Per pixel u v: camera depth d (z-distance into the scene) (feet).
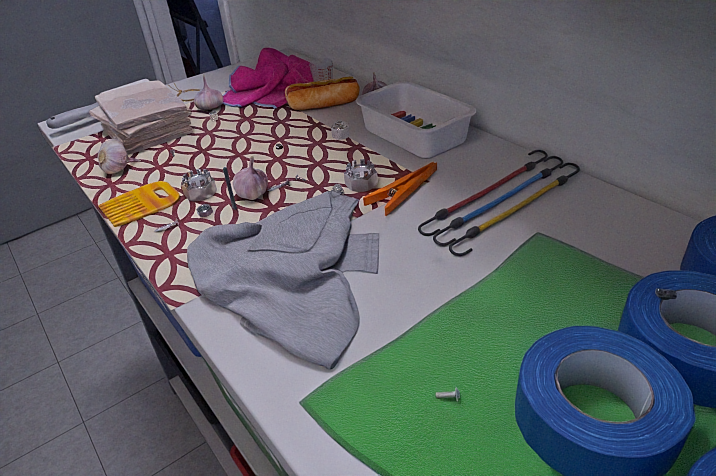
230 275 2.213
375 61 3.888
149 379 5.771
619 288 2.154
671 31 2.248
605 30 2.467
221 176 3.082
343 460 1.668
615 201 2.638
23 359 6.120
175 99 3.505
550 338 1.768
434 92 3.323
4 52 6.946
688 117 2.336
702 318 1.945
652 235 2.416
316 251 2.401
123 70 7.944
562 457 1.538
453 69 3.315
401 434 1.713
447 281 2.271
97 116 3.511
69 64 7.469
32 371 5.971
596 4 2.451
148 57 8.089
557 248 2.373
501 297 2.160
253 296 2.167
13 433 5.354
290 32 4.649
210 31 15.685
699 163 2.379
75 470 4.992
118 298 6.824
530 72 2.881
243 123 3.617
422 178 2.855
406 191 2.754
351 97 3.696
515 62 2.931
